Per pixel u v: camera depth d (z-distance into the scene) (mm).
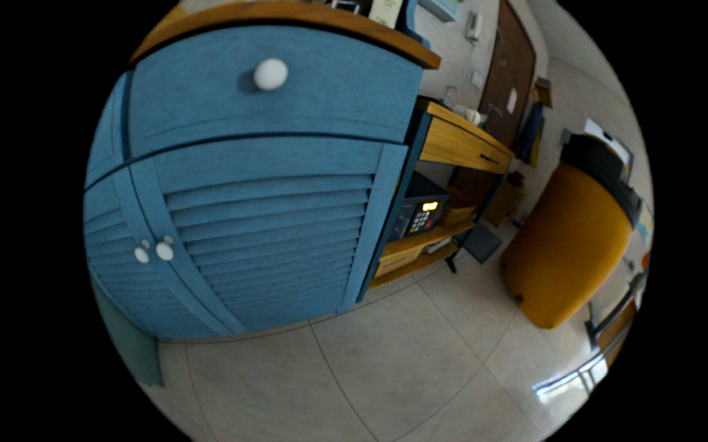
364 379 468
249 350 435
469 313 783
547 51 684
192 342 328
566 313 522
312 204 281
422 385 461
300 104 176
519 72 761
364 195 331
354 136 264
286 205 258
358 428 289
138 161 76
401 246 654
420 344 622
